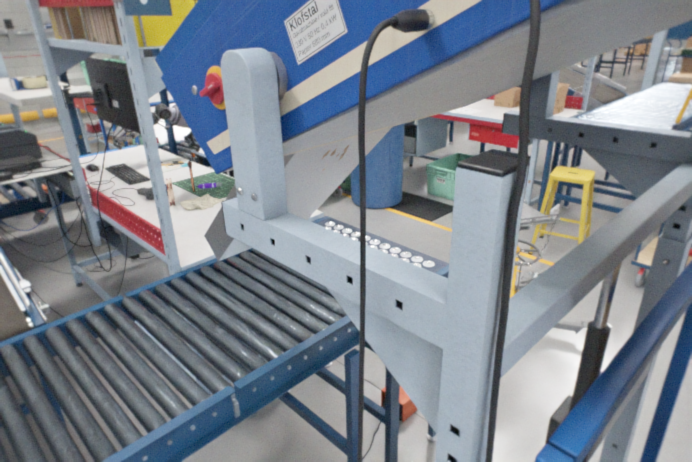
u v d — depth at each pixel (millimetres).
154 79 1705
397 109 708
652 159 1012
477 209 388
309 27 537
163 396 1314
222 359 1443
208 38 688
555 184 3894
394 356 551
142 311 1681
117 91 2298
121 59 6903
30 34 3505
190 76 757
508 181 372
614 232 687
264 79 569
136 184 2902
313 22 531
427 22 419
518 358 502
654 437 1136
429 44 437
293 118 608
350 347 1596
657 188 838
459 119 4529
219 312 1665
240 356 1466
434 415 533
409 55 455
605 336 776
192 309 1684
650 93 5119
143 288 1831
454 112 4552
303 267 596
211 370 1400
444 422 497
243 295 1763
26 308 1702
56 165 2594
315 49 541
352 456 1792
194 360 1441
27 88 2572
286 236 601
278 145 610
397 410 1932
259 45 611
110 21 1777
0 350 1523
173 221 2384
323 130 659
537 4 333
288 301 1724
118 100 2320
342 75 524
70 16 2138
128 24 1577
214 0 660
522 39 426
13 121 8163
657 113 4265
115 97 2335
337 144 1064
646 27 715
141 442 1138
